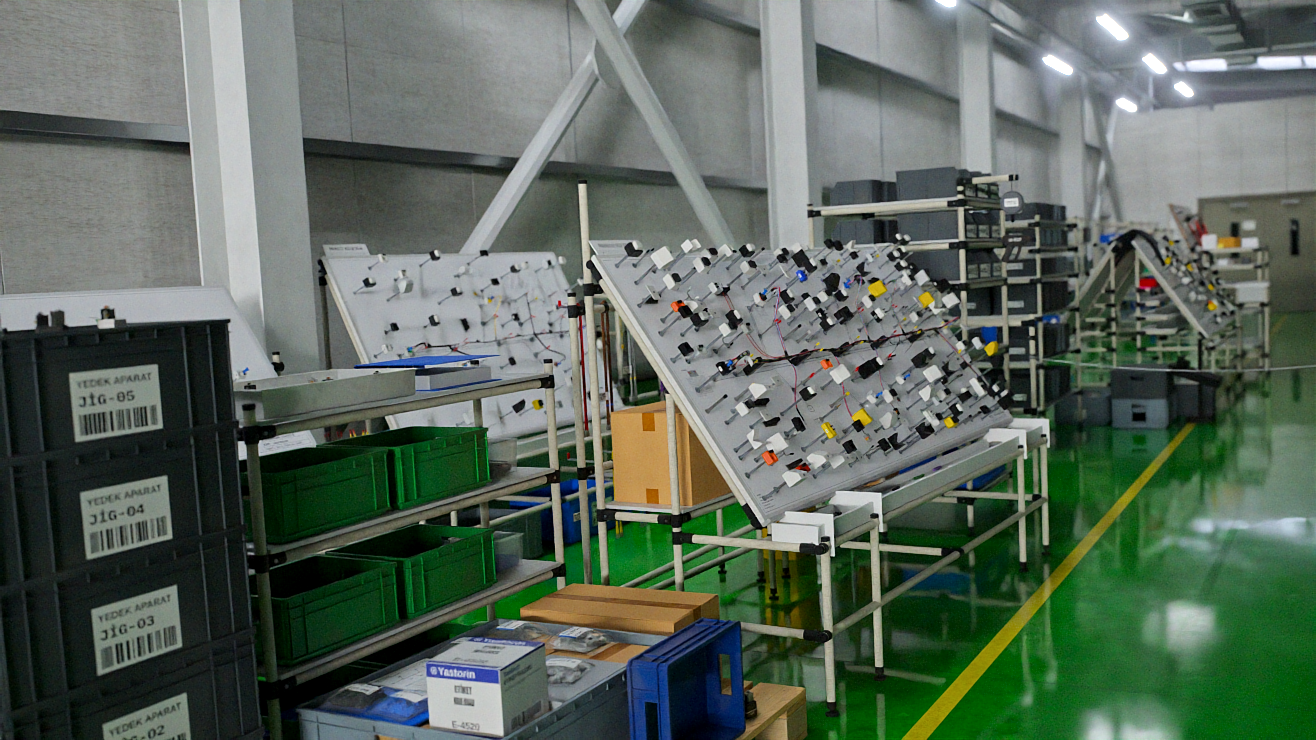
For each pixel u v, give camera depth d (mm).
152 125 5154
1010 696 3834
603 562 4114
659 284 4146
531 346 6594
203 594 2626
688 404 3828
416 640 3785
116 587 2440
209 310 4960
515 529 5944
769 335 4488
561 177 8099
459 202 7179
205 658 2629
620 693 3060
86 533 2383
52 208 4929
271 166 5252
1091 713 3655
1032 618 4645
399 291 5771
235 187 5416
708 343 4137
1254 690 3767
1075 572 5279
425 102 6918
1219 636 4308
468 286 6378
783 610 4936
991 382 8710
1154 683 3878
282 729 3002
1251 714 3576
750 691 3392
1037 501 5506
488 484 3667
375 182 6564
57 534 2329
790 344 4564
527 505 6501
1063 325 9203
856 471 4325
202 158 5360
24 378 2272
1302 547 5493
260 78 5199
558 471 3931
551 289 6999
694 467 4029
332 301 6286
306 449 3390
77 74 5027
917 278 5586
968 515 6080
